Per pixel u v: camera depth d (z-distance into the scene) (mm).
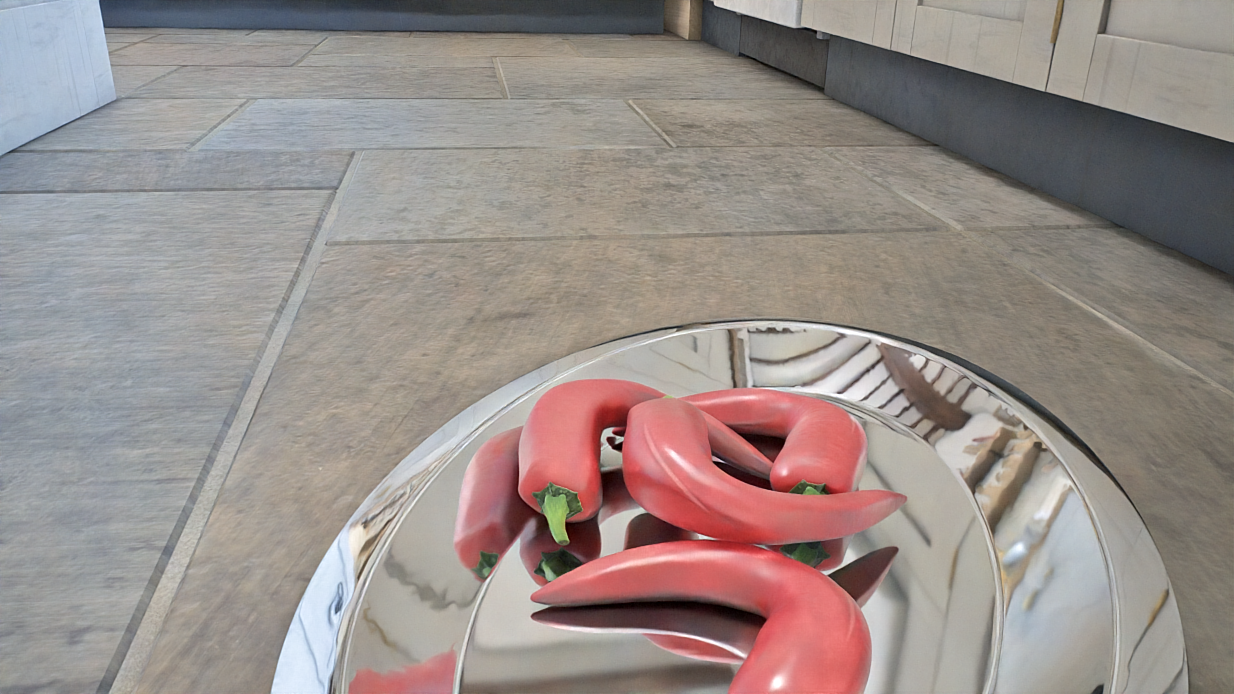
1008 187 1135
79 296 720
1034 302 767
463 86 1759
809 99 1739
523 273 799
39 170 1080
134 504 465
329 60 2054
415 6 2662
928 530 460
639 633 386
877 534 456
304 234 882
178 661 367
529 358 639
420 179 1090
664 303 743
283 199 993
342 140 1280
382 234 889
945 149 1338
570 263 827
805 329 620
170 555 432
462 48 2335
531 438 457
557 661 370
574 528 453
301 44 2325
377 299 734
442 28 2697
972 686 364
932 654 380
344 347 648
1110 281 821
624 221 952
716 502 401
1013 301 768
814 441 468
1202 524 475
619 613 397
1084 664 345
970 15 1149
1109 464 528
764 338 617
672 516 414
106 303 708
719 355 605
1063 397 606
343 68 1944
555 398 481
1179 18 825
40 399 564
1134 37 881
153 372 602
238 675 361
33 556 424
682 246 882
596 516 463
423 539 406
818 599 356
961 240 925
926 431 548
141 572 416
